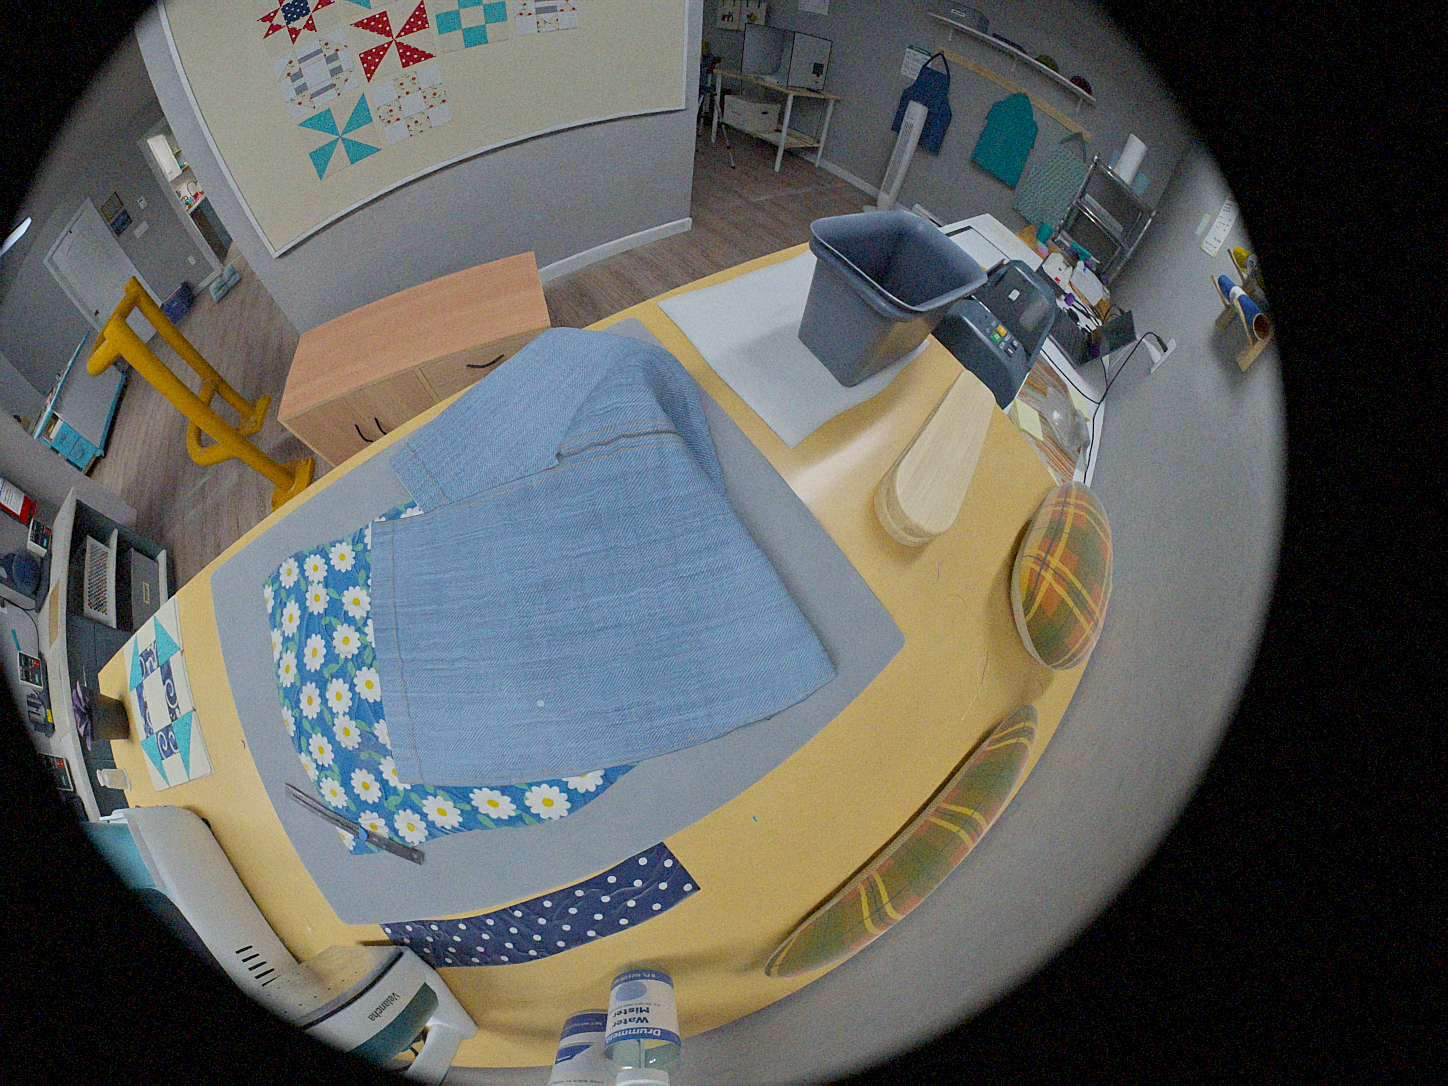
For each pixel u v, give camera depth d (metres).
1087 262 0.949
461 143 1.049
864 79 1.748
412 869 0.167
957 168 1.669
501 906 0.165
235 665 0.234
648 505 0.265
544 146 1.246
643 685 0.248
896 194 2.033
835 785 0.211
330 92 0.618
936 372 0.393
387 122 0.827
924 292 0.363
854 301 0.297
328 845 0.163
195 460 0.968
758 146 2.858
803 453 0.345
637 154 1.481
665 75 1.156
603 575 0.272
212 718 0.207
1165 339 0.309
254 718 0.212
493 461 0.331
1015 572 0.241
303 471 1.332
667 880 0.182
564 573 0.276
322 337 1.122
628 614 0.267
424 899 0.152
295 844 0.154
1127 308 0.626
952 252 0.308
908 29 1.126
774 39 1.927
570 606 0.270
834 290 0.314
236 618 0.257
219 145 0.483
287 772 0.193
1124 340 0.424
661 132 1.428
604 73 1.056
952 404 0.323
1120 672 0.147
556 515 0.275
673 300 0.439
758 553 0.268
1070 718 0.178
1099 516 0.204
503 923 0.154
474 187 1.242
